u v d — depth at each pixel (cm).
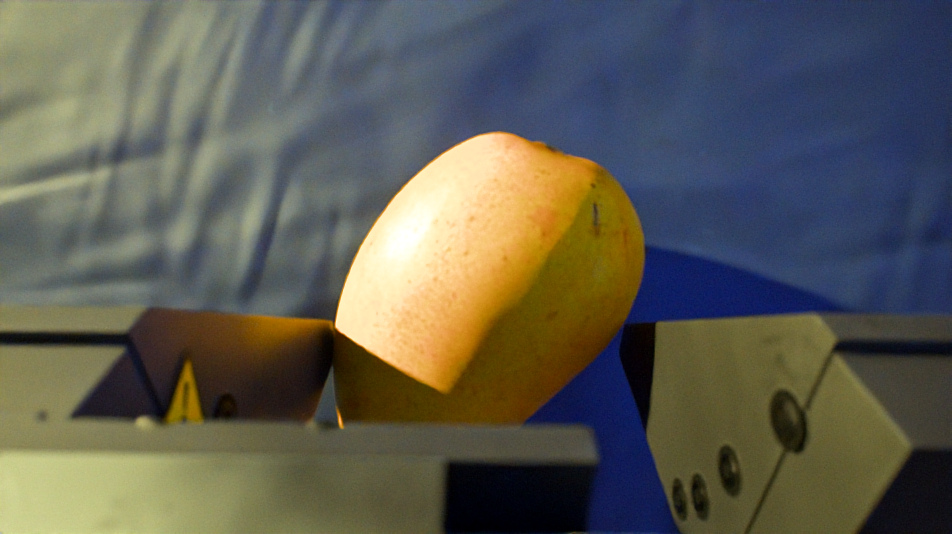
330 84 18.7
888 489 5.7
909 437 5.4
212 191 19.0
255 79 18.8
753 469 8.2
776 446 7.6
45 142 19.4
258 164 18.9
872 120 17.6
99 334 6.6
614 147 18.1
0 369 6.3
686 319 18.2
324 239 18.9
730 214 18.0
